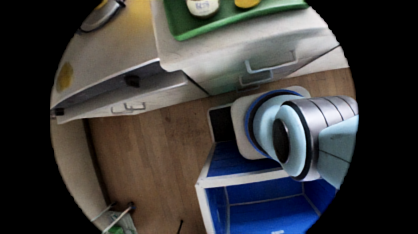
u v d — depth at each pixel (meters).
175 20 0.218
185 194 1.157
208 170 0.481
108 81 0.326
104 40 0.293
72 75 0.318
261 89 0.996
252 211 0.779
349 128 0.097
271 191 0.829
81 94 0.357
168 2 0.216
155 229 1.246
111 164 1.285
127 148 1.234
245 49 0.229
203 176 0.435
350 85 0.860
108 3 0.287
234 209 0.837
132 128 1.211
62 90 0.331
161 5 0.224
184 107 1.111
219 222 0.533
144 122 1.184
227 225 0.700
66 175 0.949
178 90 0.542
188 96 0.754
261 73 0.551
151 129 1.176
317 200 0.618
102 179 1.317
